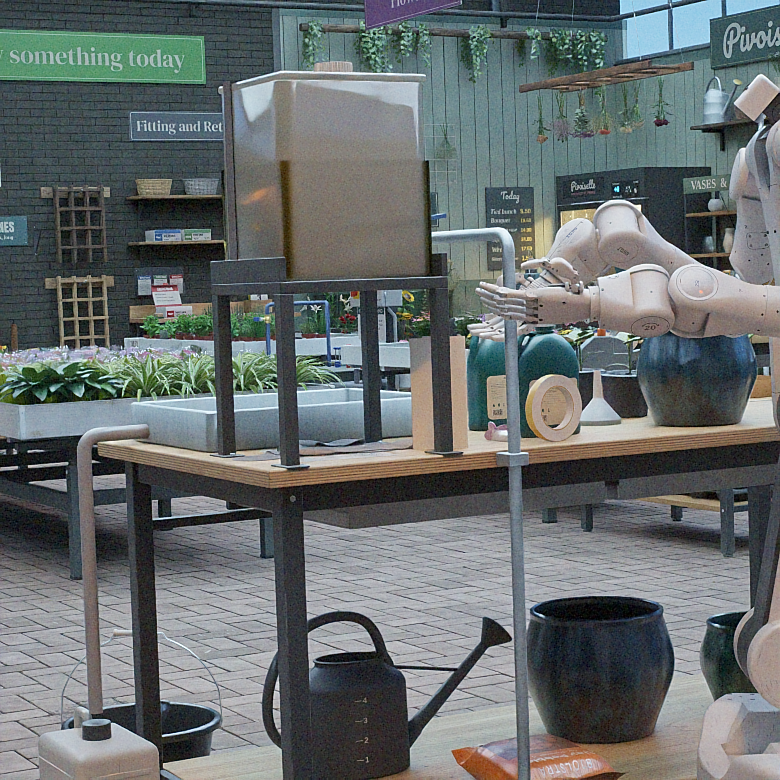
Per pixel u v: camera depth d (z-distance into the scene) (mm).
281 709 3162
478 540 8222
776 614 3137
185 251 15097
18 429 7246
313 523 8982
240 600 6891
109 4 14708
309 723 3153
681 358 3561
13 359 8592
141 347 12754
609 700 3787
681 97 16254
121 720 4145
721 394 3566
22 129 14405
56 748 3585
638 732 3846
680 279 2898
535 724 4020
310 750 3155
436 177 16172
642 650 3800
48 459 9610
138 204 14872
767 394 4329
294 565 3128
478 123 16390
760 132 3213
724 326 2917
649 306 2882
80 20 14598
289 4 15325
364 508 3411
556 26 16743
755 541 4500
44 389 7244
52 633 6369
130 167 14843
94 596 3595
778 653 3106
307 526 8888
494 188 16472
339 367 11225
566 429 3406
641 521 8650
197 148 15114
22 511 9874
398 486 3228
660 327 2909
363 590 7017
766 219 3198
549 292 2905
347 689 3606
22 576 7642
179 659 5849
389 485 3219
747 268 3432
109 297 14798
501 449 3276
